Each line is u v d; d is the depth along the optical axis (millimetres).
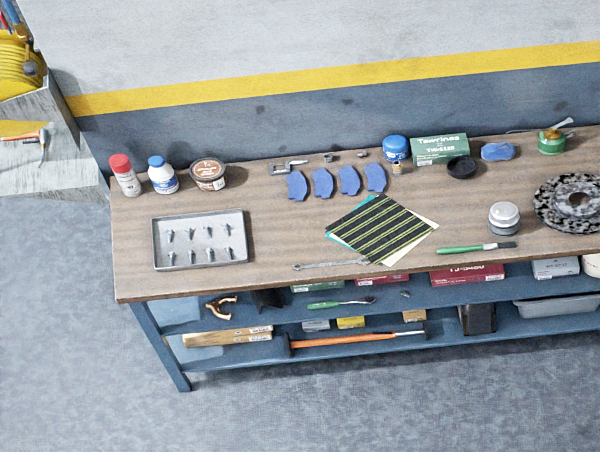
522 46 4202
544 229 4416
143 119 4363
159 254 4443
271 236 4459
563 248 4373
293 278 4370
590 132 4612
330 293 4744
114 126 4381
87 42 3972
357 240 4427
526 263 4764
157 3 3844
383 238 4426
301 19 3979
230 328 4703
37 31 3899
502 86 4390
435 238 4420
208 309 4737
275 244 4442
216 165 4521
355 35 4074
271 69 4189
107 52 4026
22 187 4563
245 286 4370
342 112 4440
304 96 4337
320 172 4564
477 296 4705
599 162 4544
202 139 4502
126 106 4288
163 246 4459
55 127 4693
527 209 4460
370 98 4383
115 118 4341
